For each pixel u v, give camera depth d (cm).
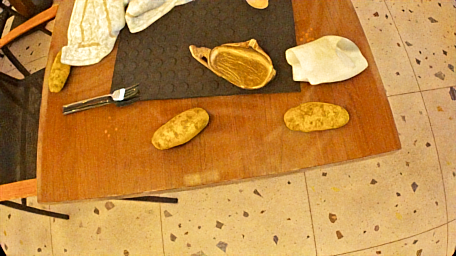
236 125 51.1
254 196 119.6
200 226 119.1
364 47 51.8
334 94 50.0
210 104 53.0
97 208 128.0
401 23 132.8
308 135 48.6
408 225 105.5
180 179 49.7
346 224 110.4
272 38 54.7
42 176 54.1
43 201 52.4
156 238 120.1
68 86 59.6
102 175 52.1
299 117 46.5
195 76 54.7
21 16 131.4
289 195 117.6
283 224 114.5
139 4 57.6
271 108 51.0
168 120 53.3
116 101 55.3
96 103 55.6
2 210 136.0
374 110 48.1
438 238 100.5
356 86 49.8
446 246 98.0
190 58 56.0
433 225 102.9
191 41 57.2
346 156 46.6
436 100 118.6
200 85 54.0
